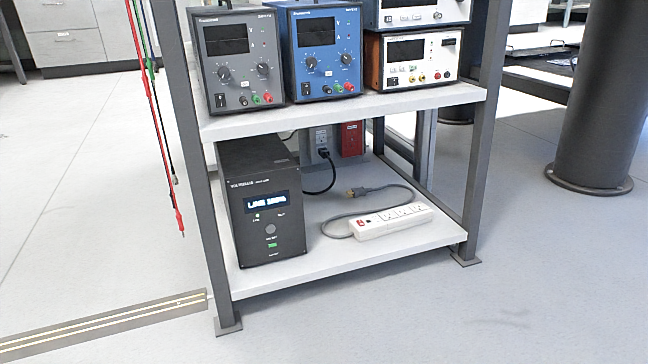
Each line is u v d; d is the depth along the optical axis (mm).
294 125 676
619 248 987
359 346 759
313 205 1060
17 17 3387
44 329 828
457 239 918
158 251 1058
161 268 994
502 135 1692
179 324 827
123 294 916
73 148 1774
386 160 1299
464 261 960
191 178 656
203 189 670
